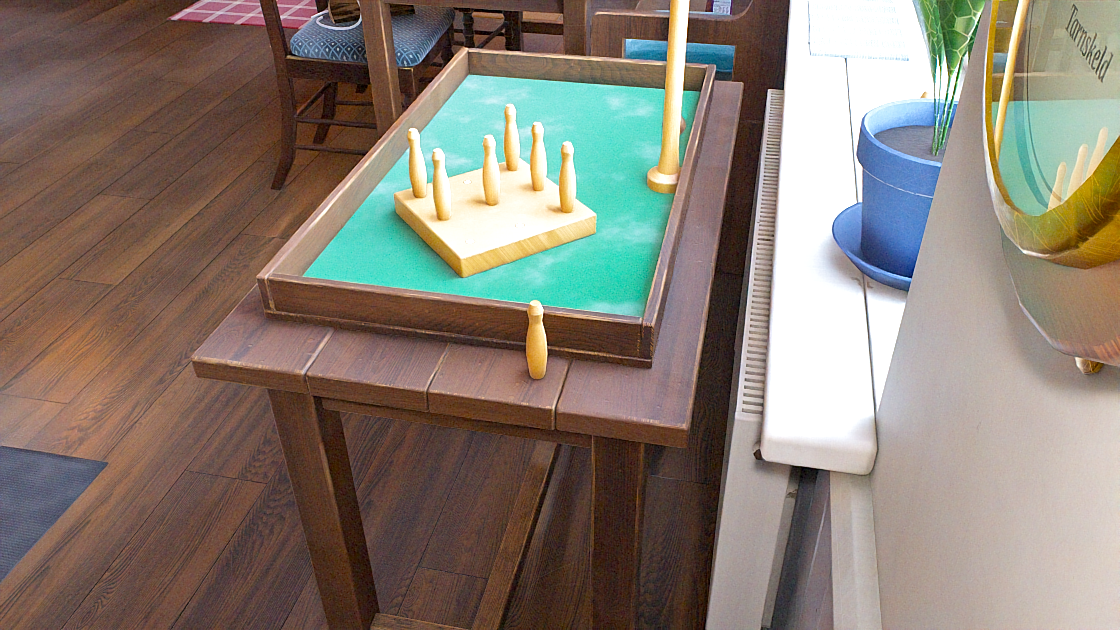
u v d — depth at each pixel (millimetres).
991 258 417
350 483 1232
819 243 859
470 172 1279
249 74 3689
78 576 1663
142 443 1944
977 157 465
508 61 1636
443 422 1085
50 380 2119
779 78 2127
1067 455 300
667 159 1276
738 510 1001
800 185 954
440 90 1529
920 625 465
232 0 4480
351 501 1244
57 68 3754
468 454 1906
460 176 1269
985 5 490
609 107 1539
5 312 2343
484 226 1156
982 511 384
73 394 2077
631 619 1195
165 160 3054
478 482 1840
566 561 1677
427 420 1089
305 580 1648
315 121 2711
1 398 2069
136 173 2977
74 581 1654
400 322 1030
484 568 1666
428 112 1486
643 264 1137
